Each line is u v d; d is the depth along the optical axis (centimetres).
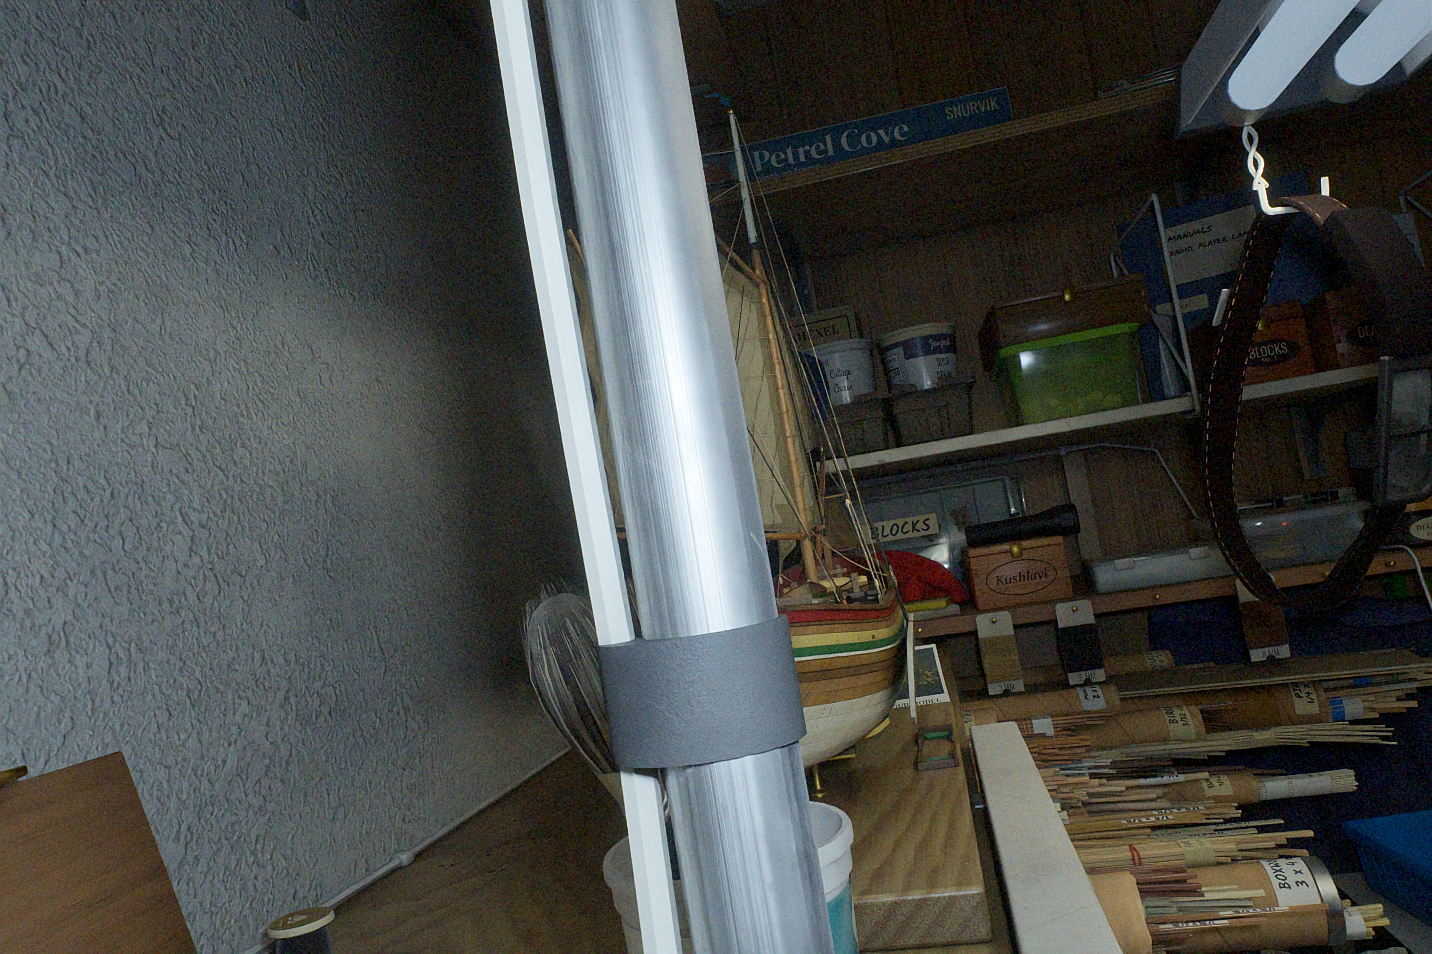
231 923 49.8
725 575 13.0
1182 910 63.4
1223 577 120.5
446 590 77.9
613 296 13.4
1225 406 64.8
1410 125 148.8
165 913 38.7
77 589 44.3
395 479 73.2
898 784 55.6
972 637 162.8
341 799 60.2
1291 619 142.2
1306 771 140.2
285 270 64.2
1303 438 152.0
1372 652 118.8
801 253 163.5
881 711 51.0
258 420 58.8
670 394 13.2
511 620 88.7
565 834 65.2
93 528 45.7
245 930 50.6
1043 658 158.6
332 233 70.6
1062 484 160.9
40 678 41.7
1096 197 159.2
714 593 13.0
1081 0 164.0
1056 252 162.5
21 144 45.6
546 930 48.1
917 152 128.8
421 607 73.6
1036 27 165.3
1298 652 141.6
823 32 172.6
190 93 58.0
